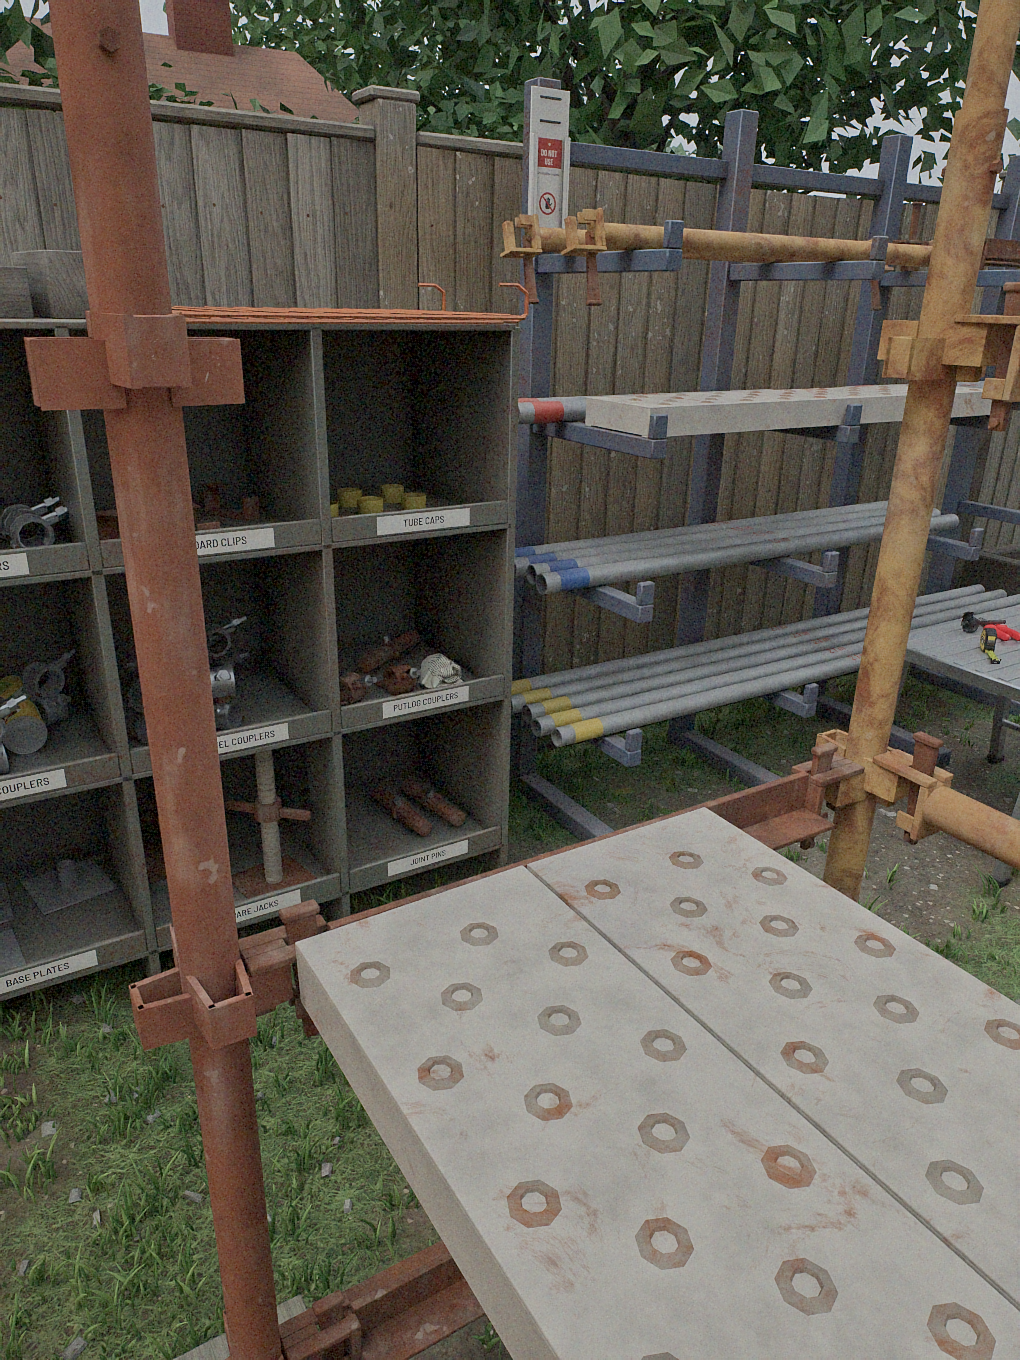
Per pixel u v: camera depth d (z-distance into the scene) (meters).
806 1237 0.548
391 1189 1.502
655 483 2.842
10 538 1.699
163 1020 0.759
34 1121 1.594
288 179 2.039
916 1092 0.647
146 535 0.626
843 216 2.870
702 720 3.218
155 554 0.632
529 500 2.406
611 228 1.870
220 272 2.025
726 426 2.097
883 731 1.145
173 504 0.627
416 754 2.556
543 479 2.406
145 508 0.619
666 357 2.709
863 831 1.197
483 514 1.907
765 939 0.804
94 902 1.987
